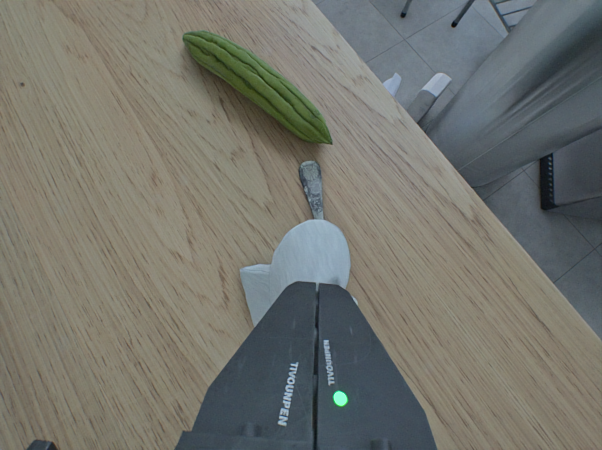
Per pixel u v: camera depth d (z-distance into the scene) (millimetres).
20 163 247
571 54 512
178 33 279
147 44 276
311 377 87
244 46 277
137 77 268
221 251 232
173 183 244
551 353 217
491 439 204
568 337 220
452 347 217
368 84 269
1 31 277
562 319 223
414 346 217
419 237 236
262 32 281
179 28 281
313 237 151
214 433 66
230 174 247
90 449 199
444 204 243
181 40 278
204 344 216
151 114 259
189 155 250
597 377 214
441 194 245
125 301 222
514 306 225
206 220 237
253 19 284
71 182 243
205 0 289
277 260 157
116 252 230
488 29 1214
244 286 214
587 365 215
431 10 1233
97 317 219
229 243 233
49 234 233
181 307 221
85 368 211
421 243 235
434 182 247
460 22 1220
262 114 260
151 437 201
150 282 225
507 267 231
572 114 588
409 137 257
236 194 243
